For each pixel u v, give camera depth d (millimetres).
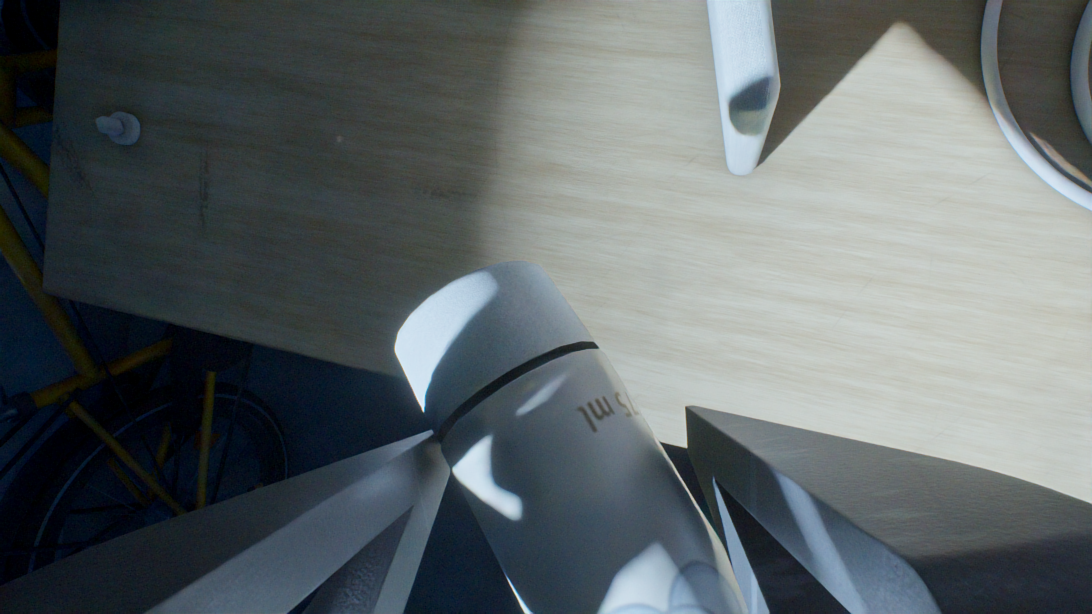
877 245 332
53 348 1299
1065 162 309
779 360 349
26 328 1240
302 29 402
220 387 1175
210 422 1129
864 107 328
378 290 404
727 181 348
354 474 91
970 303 324
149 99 434
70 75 448
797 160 338
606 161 363
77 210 457
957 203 322
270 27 407
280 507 78
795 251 342
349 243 406
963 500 58
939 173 323
